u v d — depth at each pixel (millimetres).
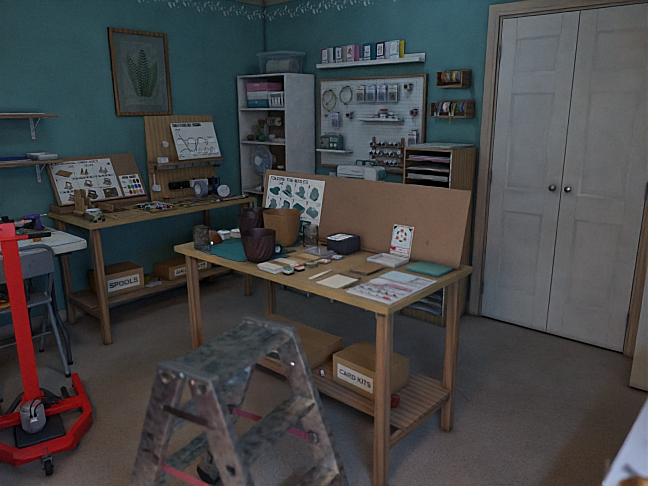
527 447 2350
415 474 2180
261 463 2251
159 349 3318
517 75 3331
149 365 3112
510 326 3643
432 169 3468
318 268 2276
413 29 3747
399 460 2267
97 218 3291
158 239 4236
